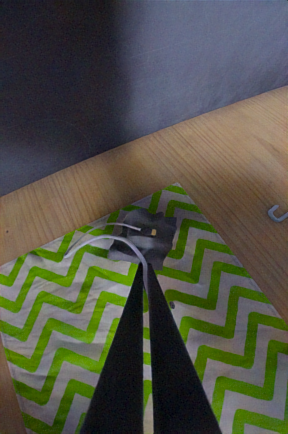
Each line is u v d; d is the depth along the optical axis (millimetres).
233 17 154
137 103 216
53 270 206
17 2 87
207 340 169
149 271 101
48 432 142
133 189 249
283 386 148
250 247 207
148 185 250
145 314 182
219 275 195
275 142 275
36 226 232
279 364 156
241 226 218
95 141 247
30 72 128
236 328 172
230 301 183
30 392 156
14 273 207
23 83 133
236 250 206
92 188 253
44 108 163
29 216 239
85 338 175
